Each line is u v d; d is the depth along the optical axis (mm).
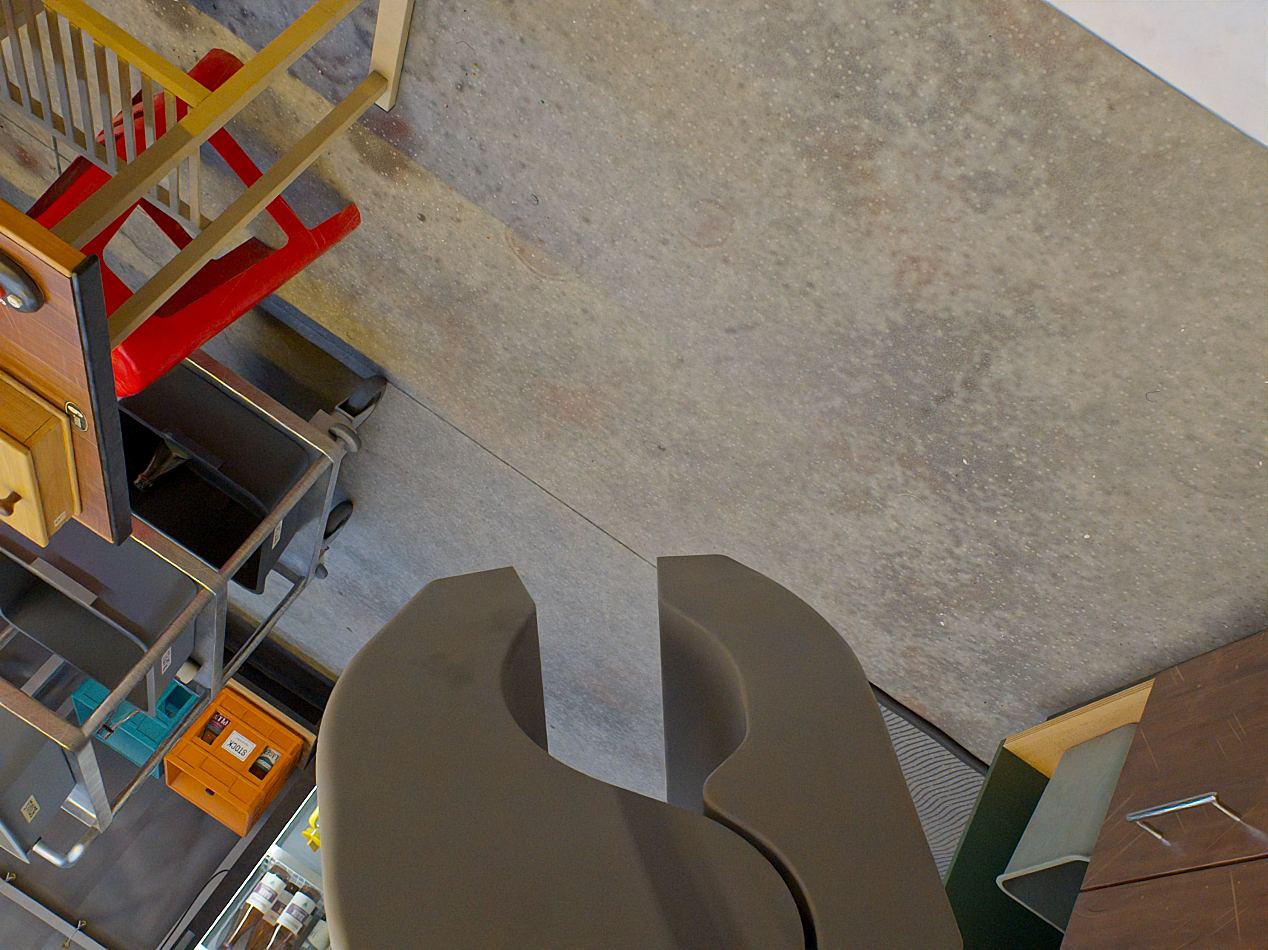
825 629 184
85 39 2237
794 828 144
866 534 2120
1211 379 1532
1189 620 1869
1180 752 1645
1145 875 1547
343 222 2173
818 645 179
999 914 2070
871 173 1560
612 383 2177
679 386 2084
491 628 192
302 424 2417
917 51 1407
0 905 4174
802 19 1451
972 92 1409
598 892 136
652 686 3028
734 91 1575
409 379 2535
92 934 4203
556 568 2826
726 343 1940
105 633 2682
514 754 158
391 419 2704
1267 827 1404
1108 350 1576
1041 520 1870
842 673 171
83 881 4262
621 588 2733
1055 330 1594
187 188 2431
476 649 184
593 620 2927
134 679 2151
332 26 1575
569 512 2601
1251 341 1466
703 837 143
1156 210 1403
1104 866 1638
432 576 3230
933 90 1432
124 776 4425
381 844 145
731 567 215
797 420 1990
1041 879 2027
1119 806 1694
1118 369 1590
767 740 158
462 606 204
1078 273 1514
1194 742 1631
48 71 2377
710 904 134
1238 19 312
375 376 2548
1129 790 1697
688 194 1747
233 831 4438
